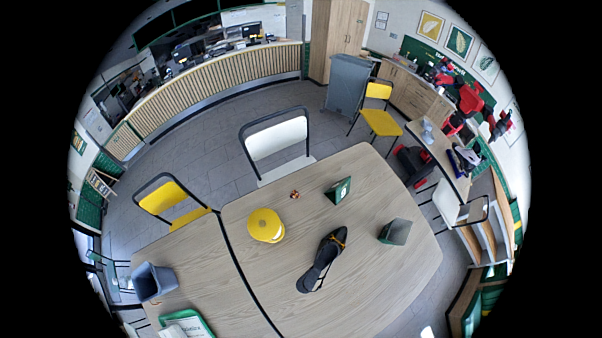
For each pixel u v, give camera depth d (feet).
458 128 2.201
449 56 2.193
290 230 1.457
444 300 1.965
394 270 1.189
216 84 5.707
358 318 0.942
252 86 7.105
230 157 4.944
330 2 2.611
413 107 5.629
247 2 3.930
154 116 4.520
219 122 6.025
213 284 1.102
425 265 1.148
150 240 3.128
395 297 1.012
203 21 8.368
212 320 0.853
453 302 1.644
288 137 2.425
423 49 3.390
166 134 5.966
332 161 1.888
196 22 7.285
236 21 6.361
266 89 7.553
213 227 1.429
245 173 4.617
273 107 6.465
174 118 5.601
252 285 1.152
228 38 7.422
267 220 1.039
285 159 4.899
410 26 2.803
